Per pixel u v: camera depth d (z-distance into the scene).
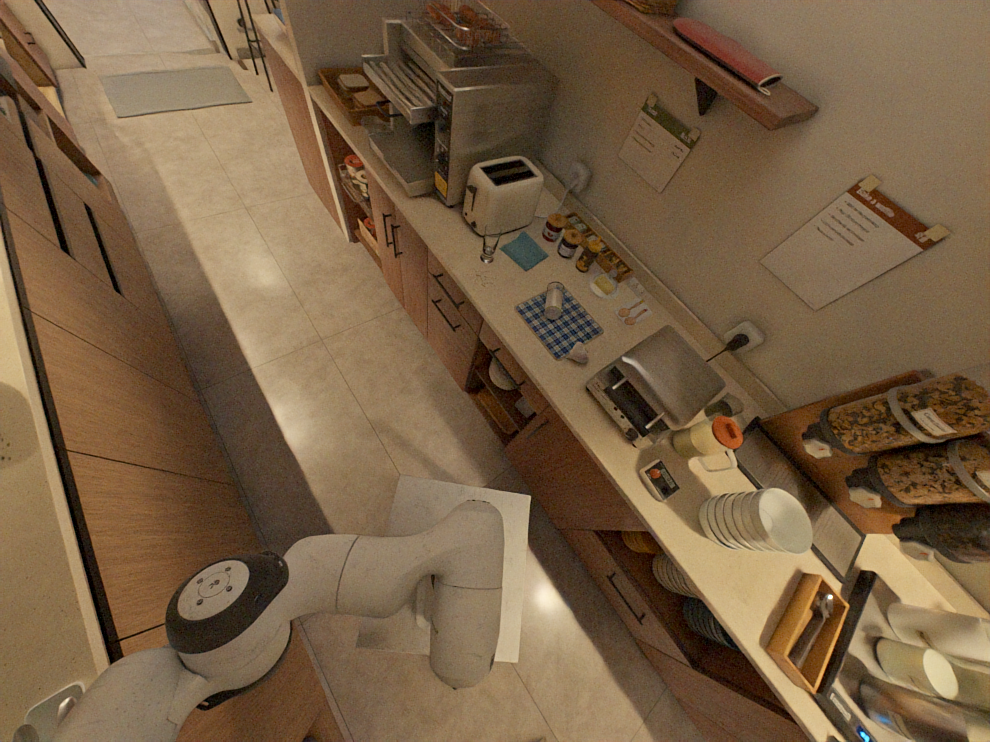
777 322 0.940
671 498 0.866
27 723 0.469
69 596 0.547
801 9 0.643
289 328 1.776
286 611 0.436
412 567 0.471
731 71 0.664
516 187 1.034
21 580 0.543
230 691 0.409
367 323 1.892
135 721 0.314
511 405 1.403
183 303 1.712
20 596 0.534
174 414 1.208
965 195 0.592
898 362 0.772
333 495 1.461
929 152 0.602
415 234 1.227
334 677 1.194
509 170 1.063
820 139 0.707
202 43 2.795
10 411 0.645
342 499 1.462
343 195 1.827
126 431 0.920
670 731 1.330
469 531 0.504
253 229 2.021
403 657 1.261
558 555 1.547
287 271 1.936
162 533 0.841
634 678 1.388
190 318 1.684
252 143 2.362
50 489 0.605
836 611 0.793
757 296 0.950
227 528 1.131
